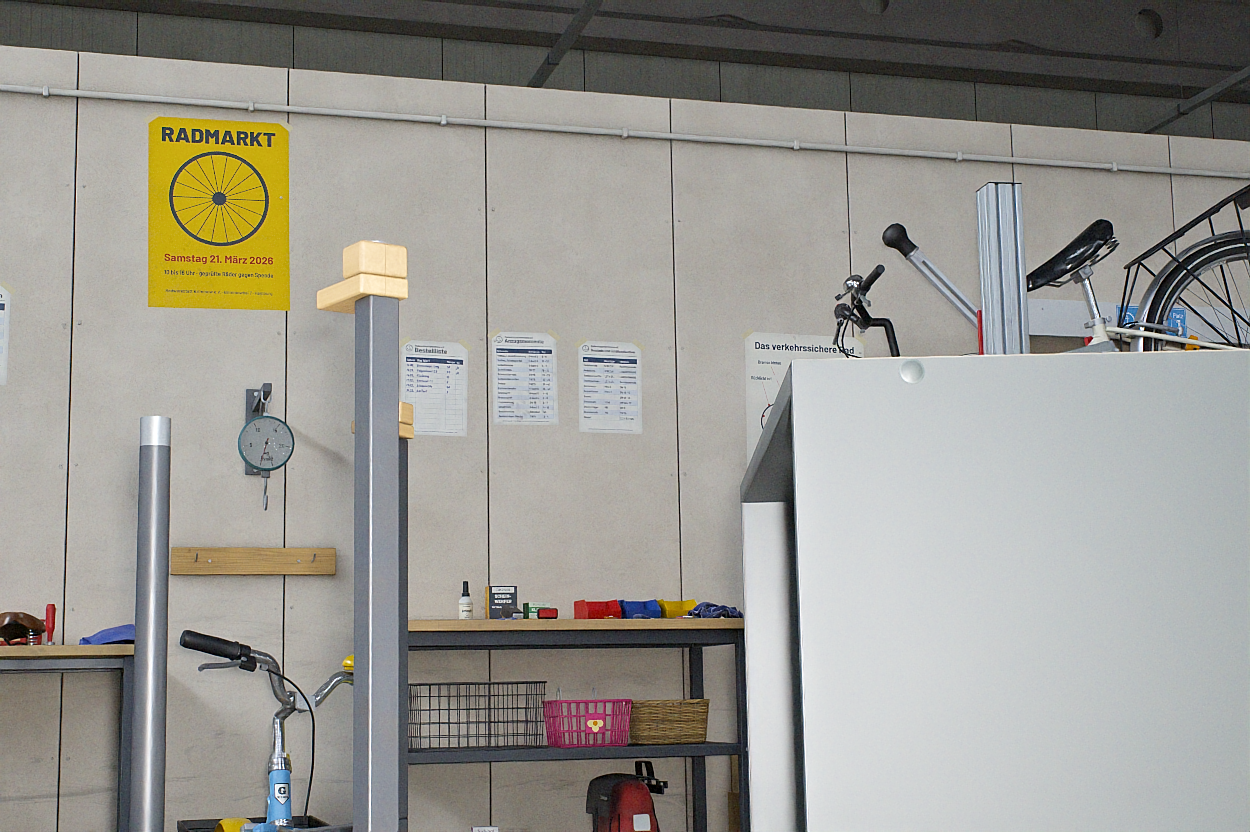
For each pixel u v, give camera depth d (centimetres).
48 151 541.8
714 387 589.2
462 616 545.4
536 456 569.3
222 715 531.4
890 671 94.8
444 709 507.6
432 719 548.0
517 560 562.6
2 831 510.5
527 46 1251.5
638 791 520.3
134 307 541.8
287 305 553.8
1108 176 642.1
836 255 608.3
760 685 152.5
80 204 542.0
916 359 97.2
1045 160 633.3
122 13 1177.5
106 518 530.6
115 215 544.3
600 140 591.0
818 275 605.4
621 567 571.6
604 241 586.2
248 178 556.9
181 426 540.4
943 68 1313.6
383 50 1222.4
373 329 104.6
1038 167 634.8
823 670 94.9
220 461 542.0
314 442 550.6
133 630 496.4
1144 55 1369.0
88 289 538.9
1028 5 1347.5
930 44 1309.2
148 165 549.1
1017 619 95.1
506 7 1222.4
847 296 607.2
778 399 107.9
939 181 623.2
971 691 94.6
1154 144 649.3
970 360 97.1
